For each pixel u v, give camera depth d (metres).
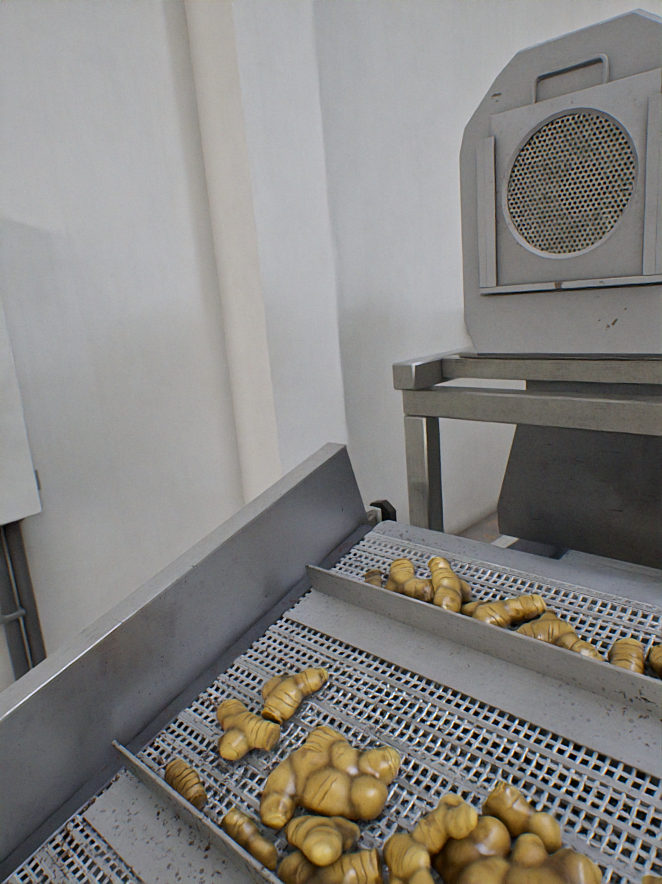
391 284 3.189
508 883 0.385
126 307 2.172
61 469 2.065
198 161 2.319
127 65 2.092
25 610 1.956
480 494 4.045
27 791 0.541
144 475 2.286
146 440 2.278
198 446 2.442
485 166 0.777
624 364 0.761
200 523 2.486
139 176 2.159
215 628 0.670
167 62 2.193
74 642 0.582
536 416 0.800
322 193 2.442
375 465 3.242
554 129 0.771
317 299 2.479
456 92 3.423
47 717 0.547
